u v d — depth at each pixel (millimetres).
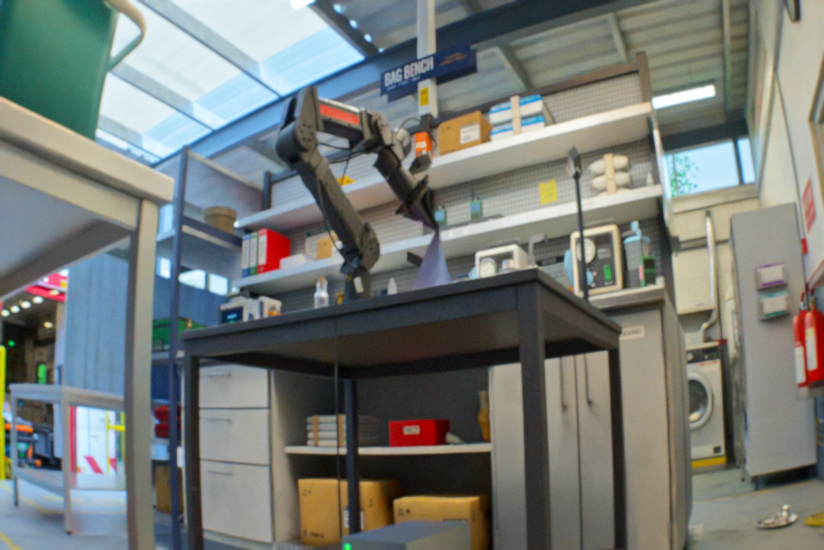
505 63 5514
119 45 4783
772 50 3617
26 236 912
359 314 1255
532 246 2532
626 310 1960
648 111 2449
